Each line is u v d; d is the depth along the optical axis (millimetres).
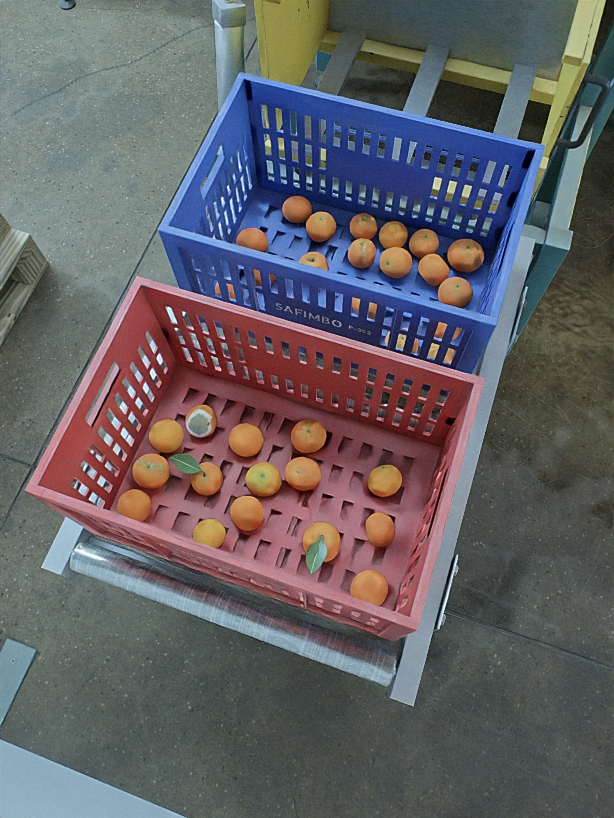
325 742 1465
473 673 1513
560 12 1291
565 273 1916
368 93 2199
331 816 1411
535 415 1750
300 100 1052
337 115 1054
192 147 2126
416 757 1450
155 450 1083
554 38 1342
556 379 1789
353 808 1416
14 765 1291
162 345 1050
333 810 1415
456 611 1565
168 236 946
